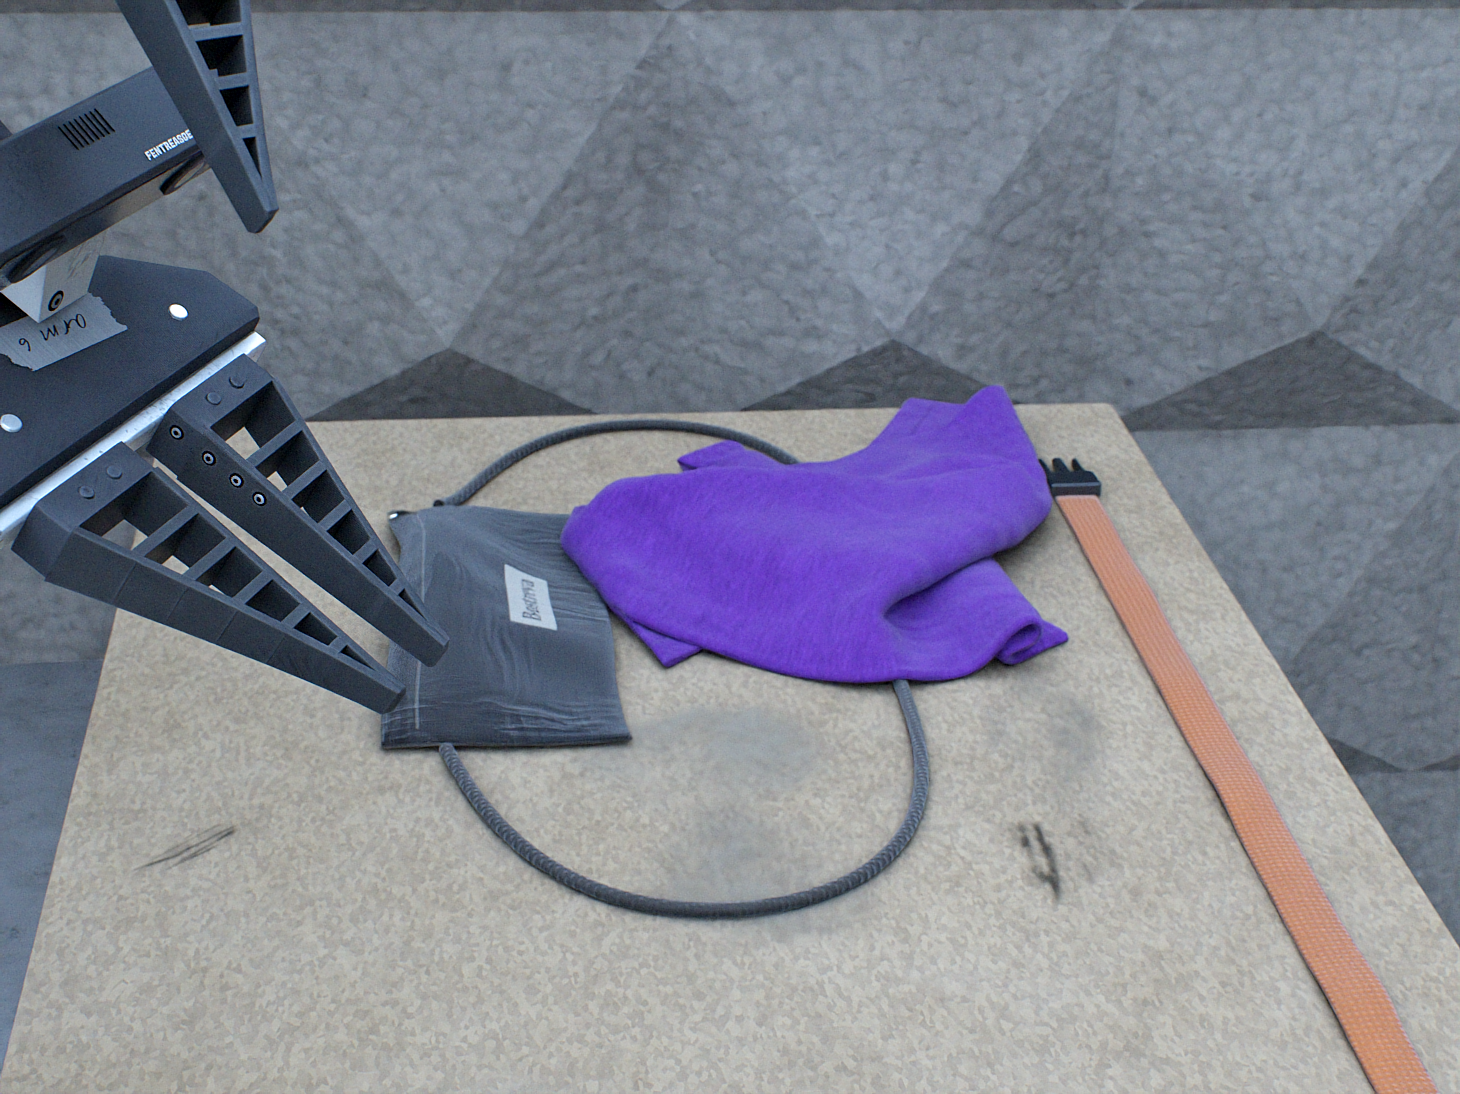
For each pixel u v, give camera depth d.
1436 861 1.819
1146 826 1.069
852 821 1.067
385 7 1.399
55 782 1.275
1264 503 1.631
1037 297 1.533
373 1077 0.900
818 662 1.178
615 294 1.498
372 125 1.423
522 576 1.238
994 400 1.432
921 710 1.156
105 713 1.133
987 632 1.191
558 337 1.498
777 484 1.274
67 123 0.579
